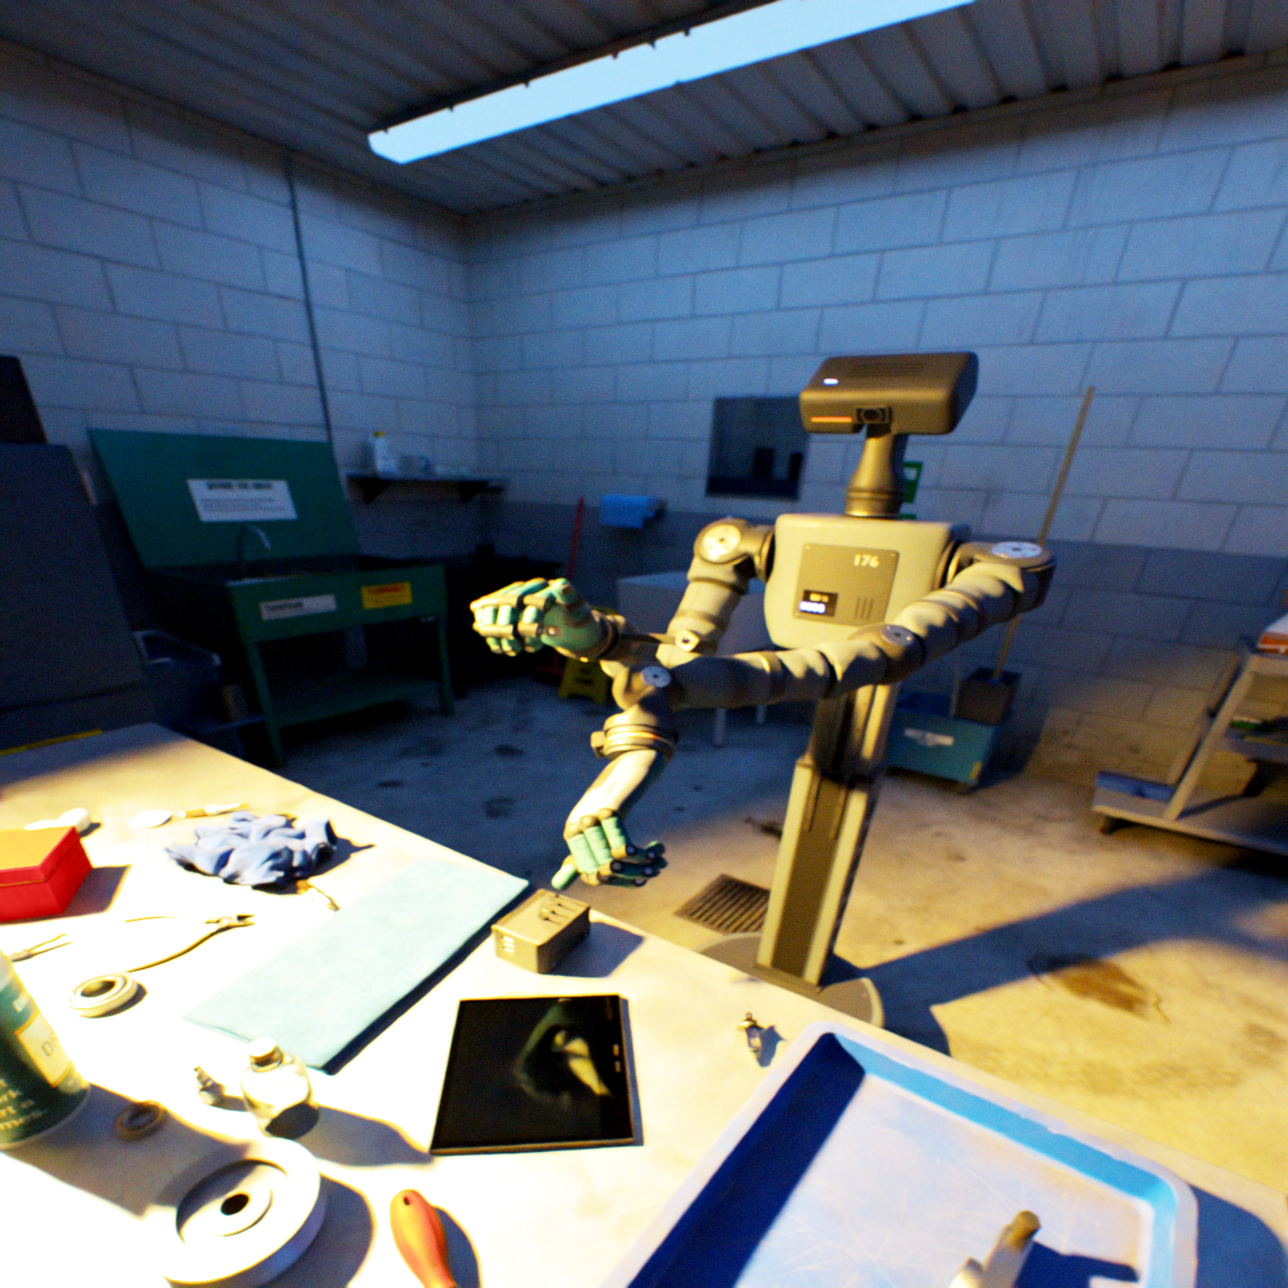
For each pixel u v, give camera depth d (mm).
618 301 3227
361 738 3221
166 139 2453
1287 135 1946
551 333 3482
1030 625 2869
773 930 1454
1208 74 1975
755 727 3576
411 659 3913
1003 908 2104
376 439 3361
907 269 2576
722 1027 583
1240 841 2312
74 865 726
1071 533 2654
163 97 2390
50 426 2491
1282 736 2387
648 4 1863
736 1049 560
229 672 3350
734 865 2288
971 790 2931
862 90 2204
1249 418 2245
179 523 2802
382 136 2514
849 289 2705
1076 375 2442
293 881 762
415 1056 540
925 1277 394
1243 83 1947
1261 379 2190
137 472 2656
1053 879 2273
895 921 2023
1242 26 1830
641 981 633
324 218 2963
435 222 3358
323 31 2023
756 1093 479
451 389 3770
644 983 631
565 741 3287
